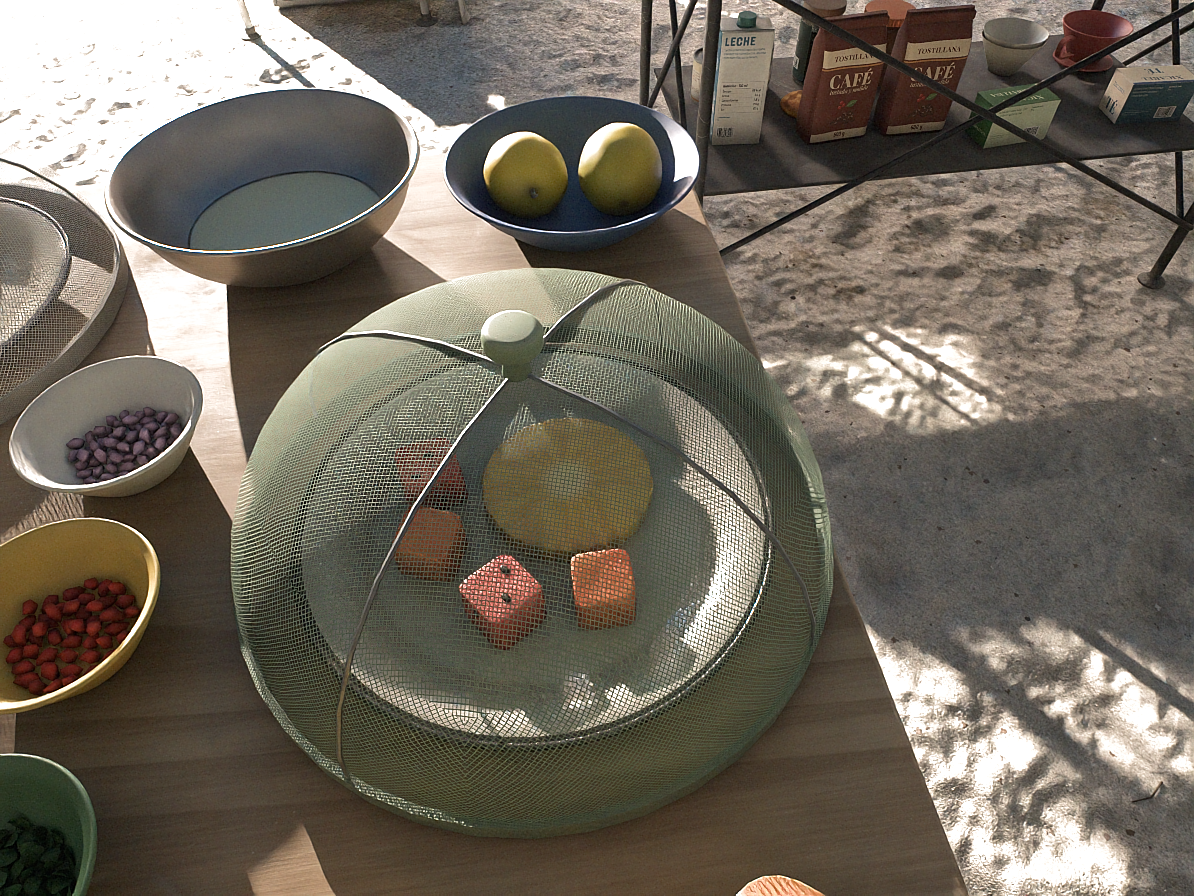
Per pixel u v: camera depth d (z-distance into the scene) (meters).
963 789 1.051
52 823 0.349
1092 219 1.836
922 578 1.251
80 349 0.546
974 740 1.091
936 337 1.597
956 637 1.187
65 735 0.384
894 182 1.947
